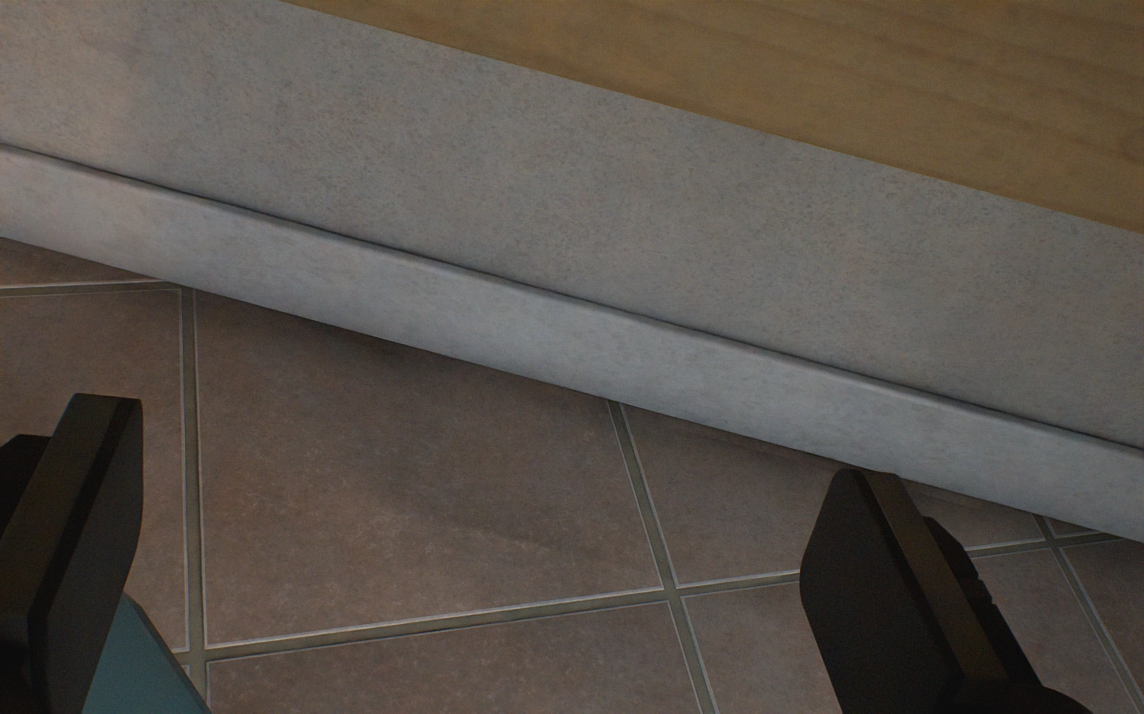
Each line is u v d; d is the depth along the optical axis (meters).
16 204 0.837
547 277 0.805
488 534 0.780
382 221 0.796
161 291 0.864
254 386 0.823
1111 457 0.812
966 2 0.547
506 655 0.726
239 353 0.840
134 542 0.137
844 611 0.141
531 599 0.754
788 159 0.693
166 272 0.861
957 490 0.871
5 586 0.102
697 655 0.751
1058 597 0.830
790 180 0.704
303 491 0.775
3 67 0.759
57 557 0.106
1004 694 0.113
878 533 0.134
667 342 0.813
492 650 0.726
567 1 0.587
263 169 0.782
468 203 0.769
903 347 0.789
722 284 0.778
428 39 0.620
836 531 0.146
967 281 0.736
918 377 0.808
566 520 0.798
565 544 0.785
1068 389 0.788
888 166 0.683
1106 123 0.579
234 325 0.855
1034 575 0.839
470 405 0.847
